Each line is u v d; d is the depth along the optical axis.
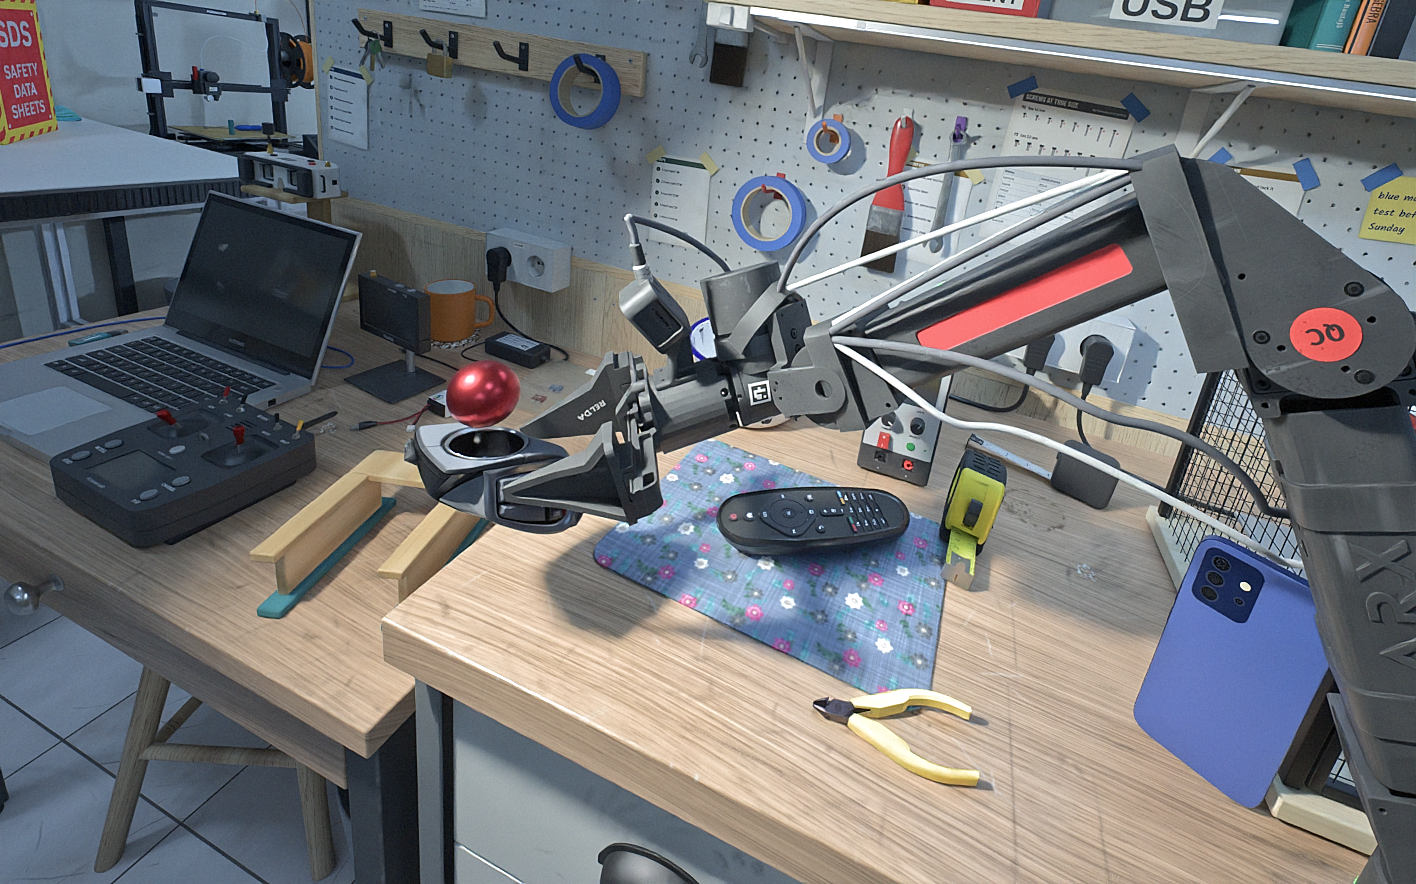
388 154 1.110
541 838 0.448
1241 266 0.250
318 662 0.480
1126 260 0.286
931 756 0.372
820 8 0.589
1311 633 0.339
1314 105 0.669
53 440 0.645
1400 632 0.256
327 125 1.142
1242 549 0.362
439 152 1.072
